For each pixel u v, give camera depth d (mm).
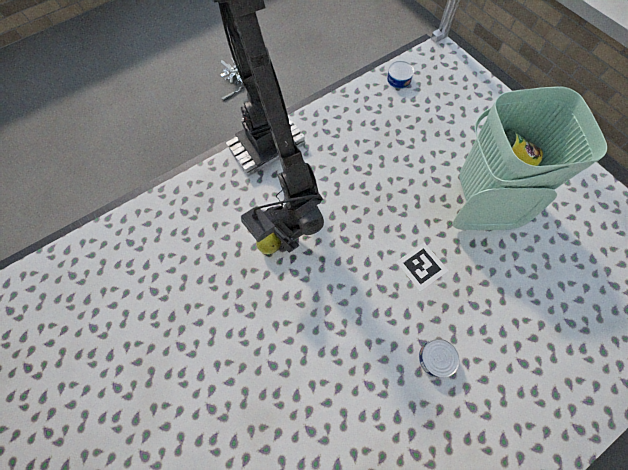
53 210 1882
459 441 774
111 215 1009
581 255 935
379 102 1153
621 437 1423
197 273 936
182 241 973
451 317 878
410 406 802
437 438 777
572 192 1009
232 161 1074
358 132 1107
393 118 1126
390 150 1078
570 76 1884
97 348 866
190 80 2229
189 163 1077
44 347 869
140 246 970
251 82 780
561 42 1828
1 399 825
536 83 2067
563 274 916
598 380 816
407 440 776
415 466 757
